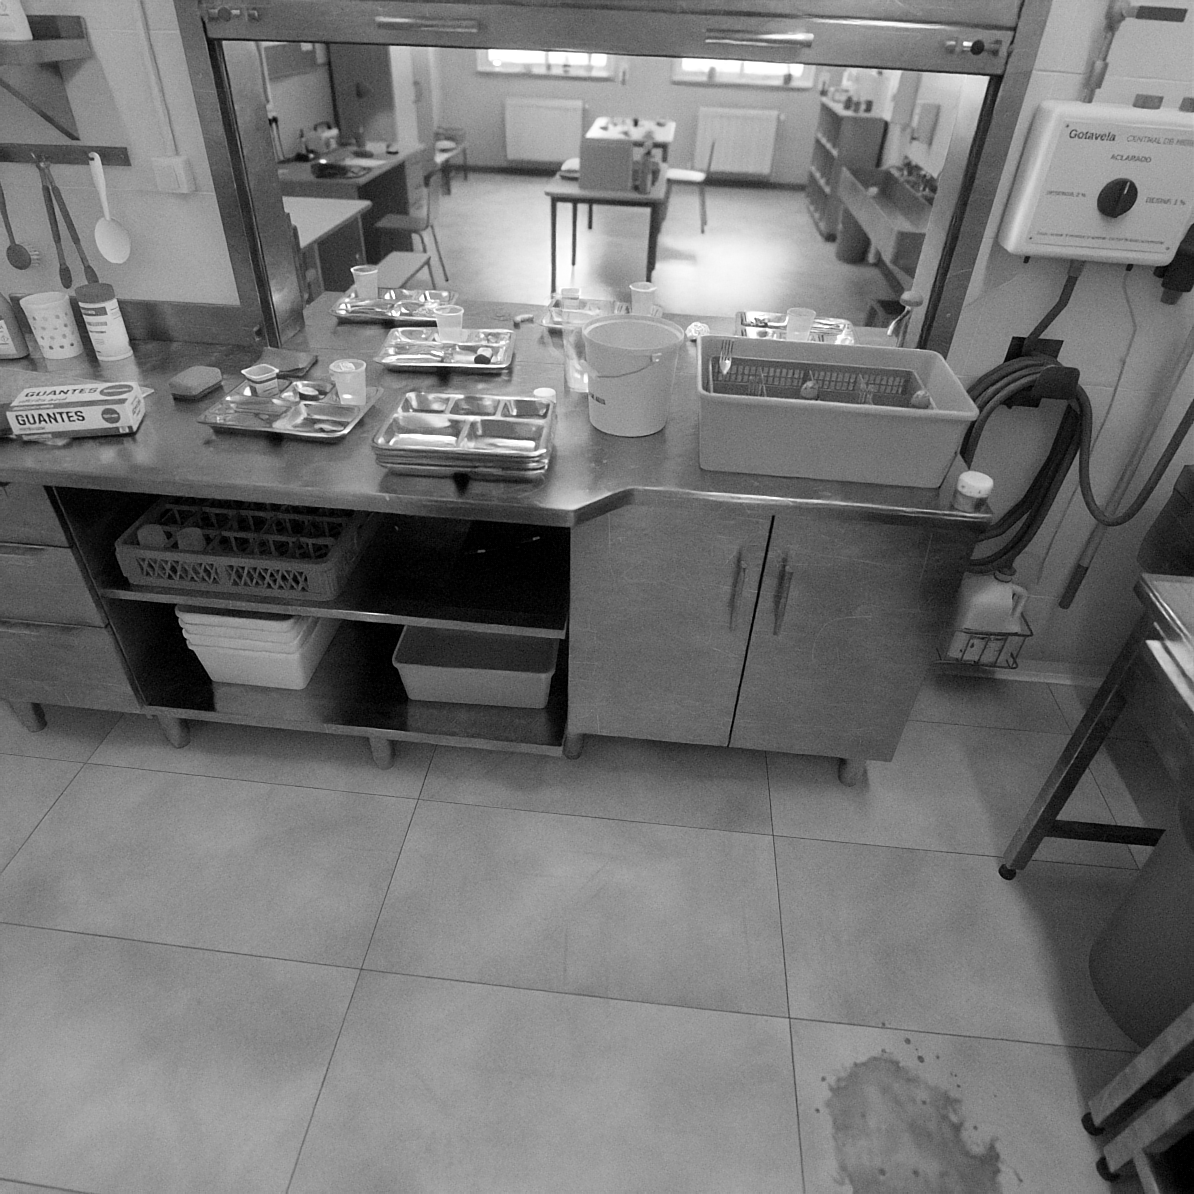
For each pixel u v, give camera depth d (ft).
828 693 6.044
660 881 6.136
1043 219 5.259
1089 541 7.123
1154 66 5.002
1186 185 5.049
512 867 6.189
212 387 5.963
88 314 6.137
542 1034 5.203
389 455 4.898
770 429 4.962
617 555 5.467
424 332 6.886
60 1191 4.401
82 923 5.681
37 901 5.800
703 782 6.918
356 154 16.941
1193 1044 4.026
